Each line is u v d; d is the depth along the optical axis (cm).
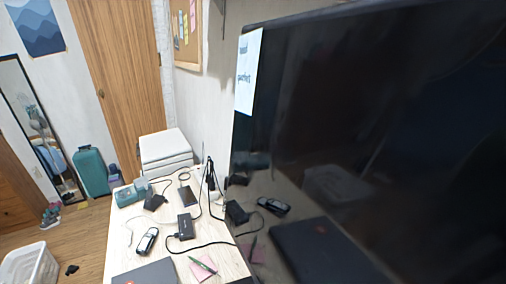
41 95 183.8
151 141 105.7
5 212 206.4
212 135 76.8
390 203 12.3
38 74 174.2
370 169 13.1
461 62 8.6
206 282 49.4
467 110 8.7
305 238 20.6
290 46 17.9
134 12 156.4
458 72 8.7
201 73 74.9
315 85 16.1
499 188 8.2
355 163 14.0
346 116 14.0
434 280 10.8
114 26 157.8
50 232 213.3
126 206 79.2
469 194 9.0
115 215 75.9
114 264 58.1
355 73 12.9
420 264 11.3
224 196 62.3
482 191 8.6
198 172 82.8
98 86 178.8
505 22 7.4
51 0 150.0
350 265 15.8
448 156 9.5
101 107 189.6
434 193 10.2
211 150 81.7
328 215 17.1
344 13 13.0
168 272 50.5
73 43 167.8
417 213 11.0
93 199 250.1
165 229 65.9
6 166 190.3
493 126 8.1
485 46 7.9
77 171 237.9
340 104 14.3
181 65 97.0
